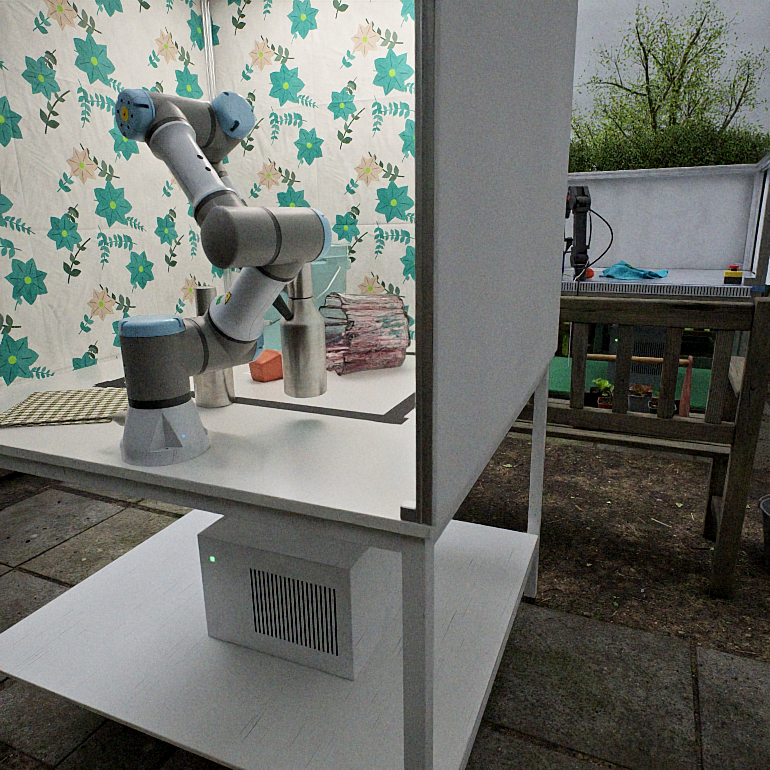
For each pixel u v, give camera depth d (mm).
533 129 999
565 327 4649
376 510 713
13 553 2068
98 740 1309
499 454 2887
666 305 1561
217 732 1048
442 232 598
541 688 1434
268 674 1182
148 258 1626
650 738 1292
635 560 1971
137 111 744
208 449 916
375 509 715
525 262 1038
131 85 1523
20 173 1275
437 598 1412
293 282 953
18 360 1307
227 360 934
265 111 1745
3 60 1221
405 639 740
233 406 1132
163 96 776
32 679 1179
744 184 3242
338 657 1160
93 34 1409
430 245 594
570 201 2879
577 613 1711
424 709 756
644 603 1750
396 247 1689
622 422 1717
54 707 1400
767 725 1319
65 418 1050
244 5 1691
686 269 3414
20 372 1314
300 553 1153
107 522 2274
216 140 845
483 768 1227
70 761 1258
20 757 1275
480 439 835
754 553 2000
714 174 3297
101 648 1262
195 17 1710
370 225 1704
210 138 836
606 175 3499
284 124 1732
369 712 1086
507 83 799
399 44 1550
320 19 1615
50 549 2100
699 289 2615
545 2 999
